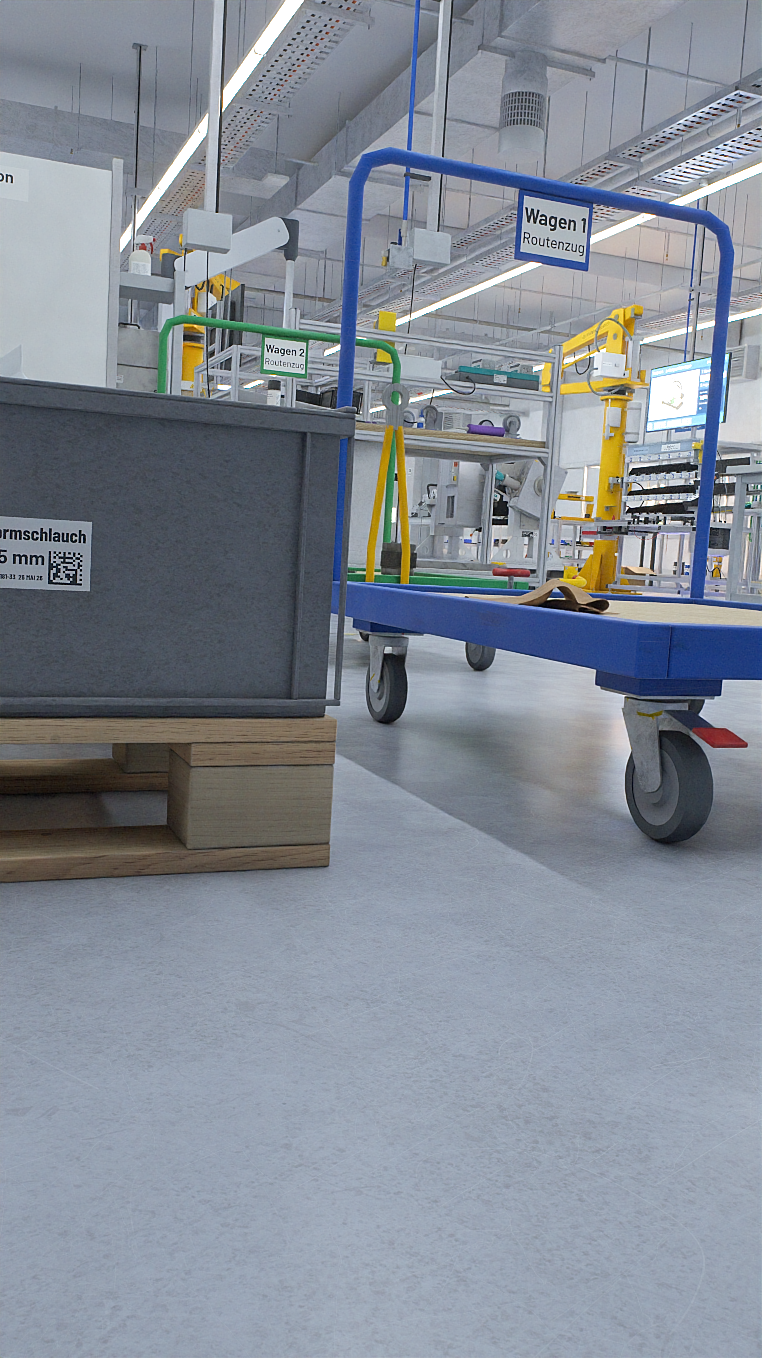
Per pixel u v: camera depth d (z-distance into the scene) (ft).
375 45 31.057
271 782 3.481
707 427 7.596
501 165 39.936
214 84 15.306
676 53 30.484
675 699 4.256
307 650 3.509
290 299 28.746
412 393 69.312
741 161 38.194
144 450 3.254
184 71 33.512
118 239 14.964
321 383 26.699
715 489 35.772
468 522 34.306
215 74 15.295
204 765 3.398
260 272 48.058
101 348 15.068
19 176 14.442
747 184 40.416
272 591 3.445
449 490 34.574
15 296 14.602
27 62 33.522
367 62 32.166
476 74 27.134
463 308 63.237
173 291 15.617
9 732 3.179
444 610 5.199
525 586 10.001
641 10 23.549
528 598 5.165
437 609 5.270
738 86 23.729
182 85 34.551
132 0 29.275
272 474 3.400
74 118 33.600
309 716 3.540
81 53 32.677
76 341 14.942
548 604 5.437
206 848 3.437
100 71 33.865
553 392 18.334
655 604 7.116
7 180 14.397
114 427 3.215
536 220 6.952
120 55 32.659
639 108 34.279
